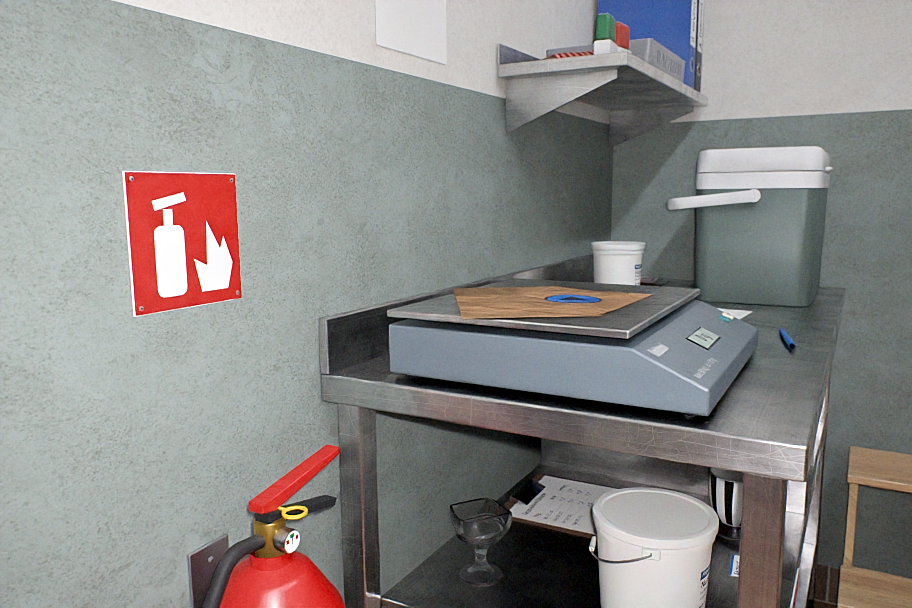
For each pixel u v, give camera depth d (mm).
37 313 665
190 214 804
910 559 1874
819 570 1989
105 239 719
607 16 1340
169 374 797
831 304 1583
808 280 1540
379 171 1113
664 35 1797
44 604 689
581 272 1885
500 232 1497
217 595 731
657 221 2077
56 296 679
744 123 1929
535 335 889
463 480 1426
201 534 852
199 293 822
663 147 2041
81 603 723
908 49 1729
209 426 852
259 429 924
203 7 804
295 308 968
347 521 1039
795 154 1505
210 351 846
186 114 794
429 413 930
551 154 1707
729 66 1928
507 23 1461
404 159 1171
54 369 682
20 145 641
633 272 1722
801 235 1522
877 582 1630
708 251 1619
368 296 1110
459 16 1293
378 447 1161
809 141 1859
